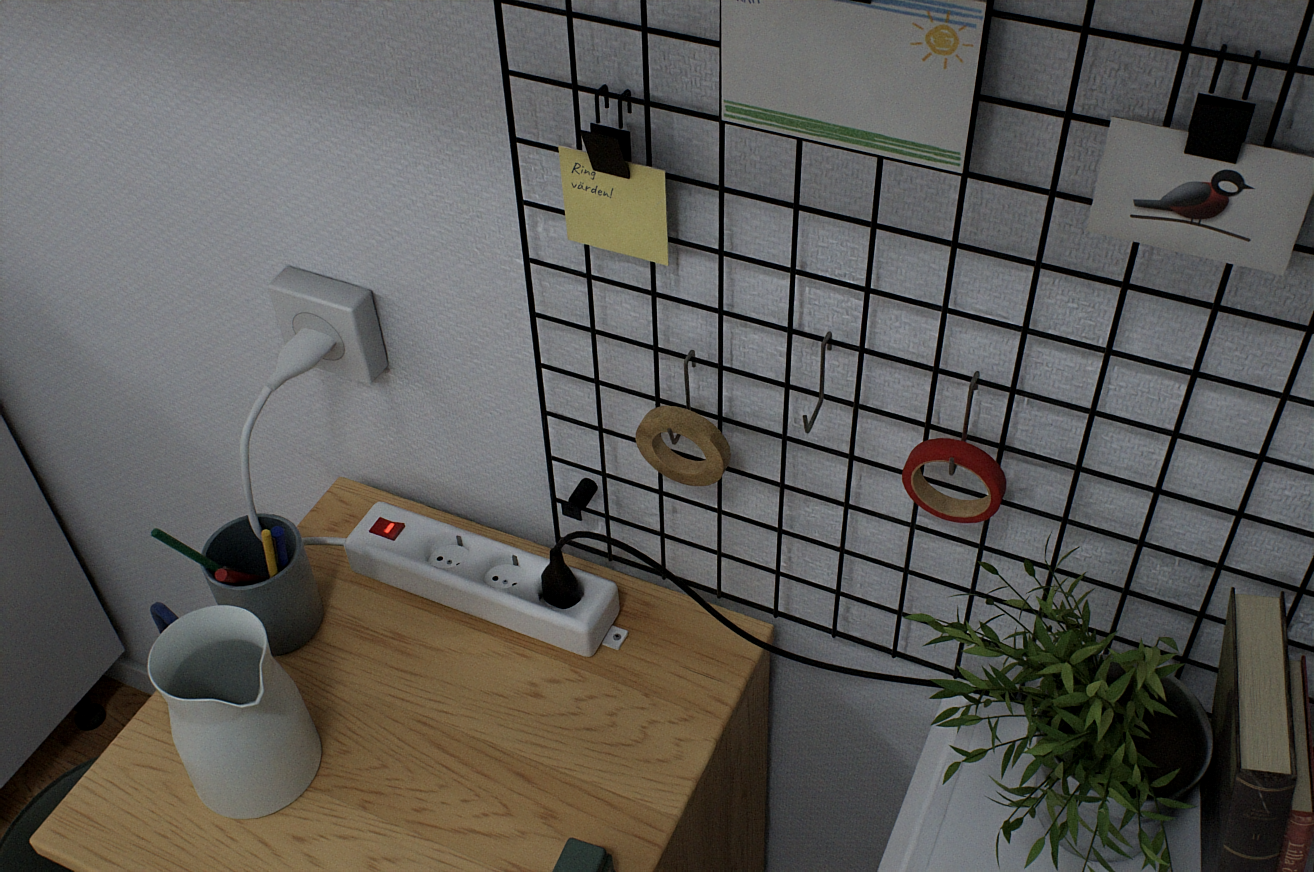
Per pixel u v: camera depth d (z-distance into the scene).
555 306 1.031
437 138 0.967
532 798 1.045
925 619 0.913
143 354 1.330
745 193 0.861
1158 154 0.720
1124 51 0.713
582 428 1.115
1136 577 0.962
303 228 1.097
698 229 0.920
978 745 1.049
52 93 1.119
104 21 1.034
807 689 1.227
